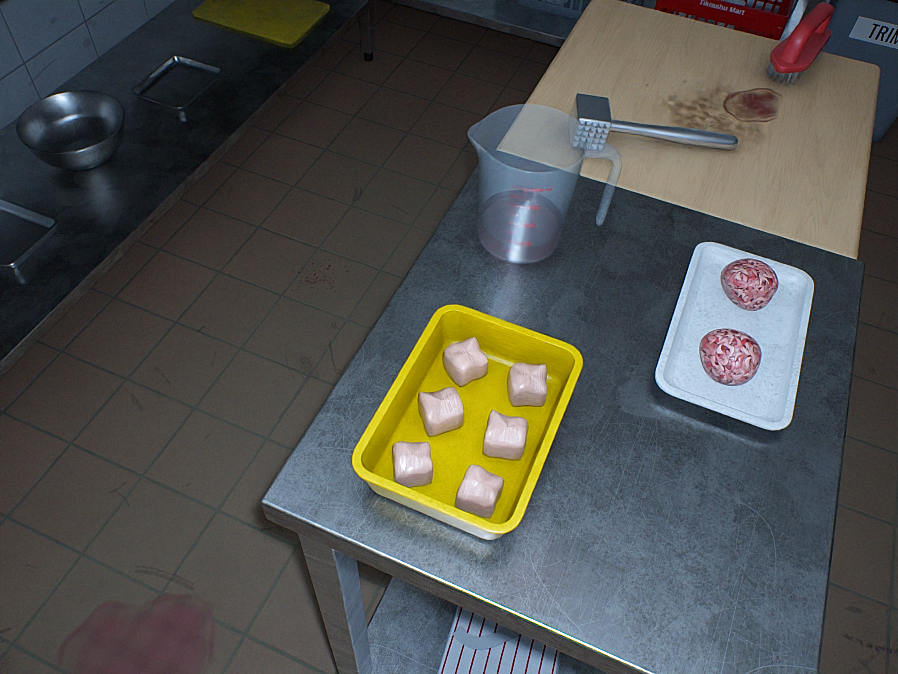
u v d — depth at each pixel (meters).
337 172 2.334
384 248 2.139
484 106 2.580
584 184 0.973
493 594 0.638
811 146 1.077
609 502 0.696
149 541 1.578
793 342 0.809
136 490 1.648
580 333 0.819
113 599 1.501
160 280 2.028
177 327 1.932
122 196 1.885
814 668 0.612
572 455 0.725
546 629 0.623
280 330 1.940
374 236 2.167
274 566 1.557
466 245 0.895
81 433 1.730
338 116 2.510
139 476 1.669
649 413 0.758
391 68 2.698
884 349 1.988
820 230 0.967
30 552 1.553
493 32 2.877
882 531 1.665
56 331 1.907
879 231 2.274
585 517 0.685
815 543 0.679
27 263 1.732
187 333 1.921
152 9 2.432
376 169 2.351
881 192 2.388
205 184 2.273
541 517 0.683
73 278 1.710
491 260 0.881
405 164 2.372
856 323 0.845
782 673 0.608
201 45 2.318
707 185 1.013
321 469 0.704
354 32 2.835
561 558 0.660
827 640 1.512
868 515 1.687
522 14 2.515
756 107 1.129
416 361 0.729
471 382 0.768
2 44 1.974
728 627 0.629
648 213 0.944
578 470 0.715
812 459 0.733
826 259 0.906
